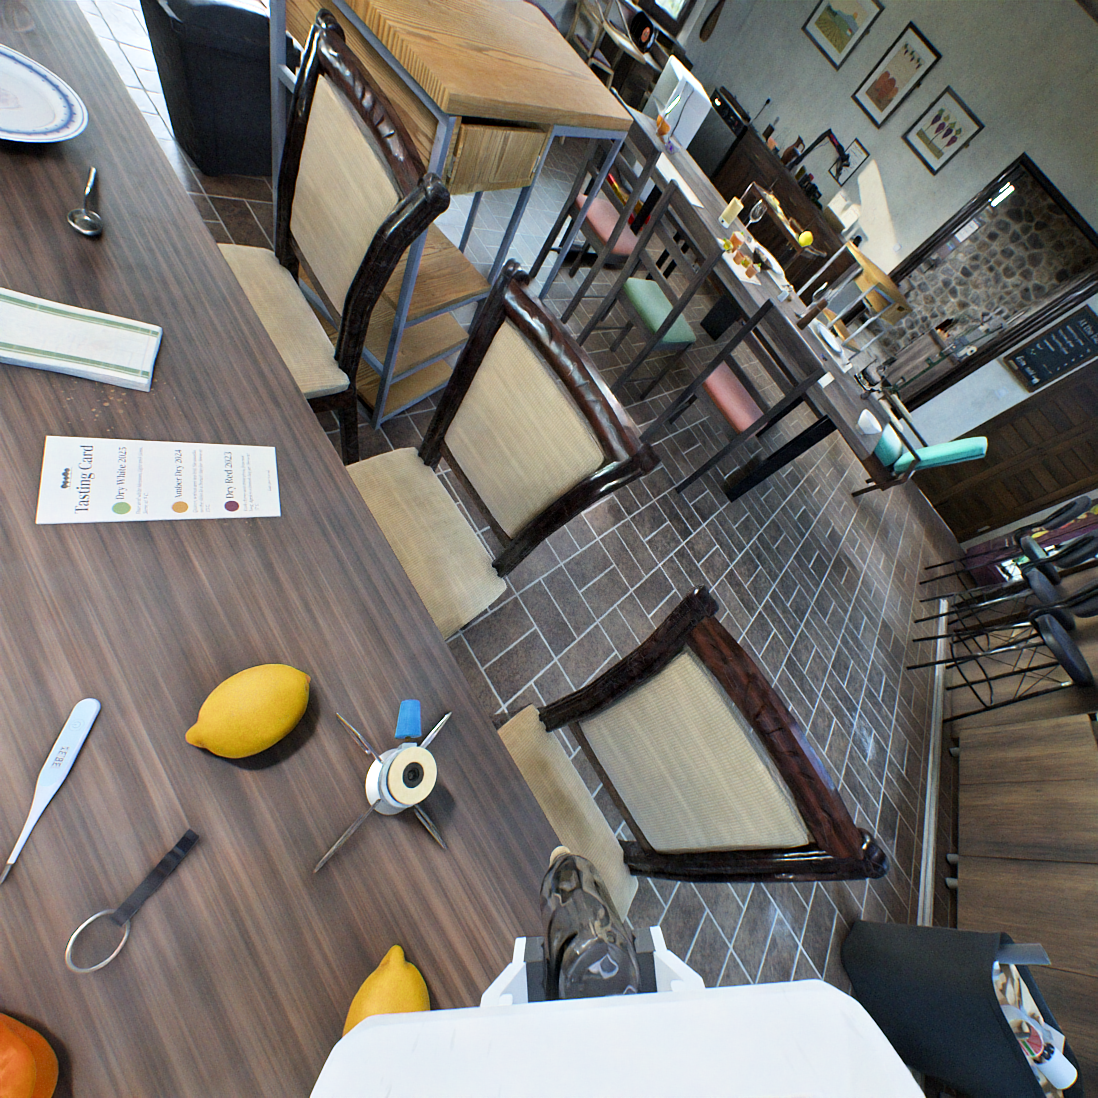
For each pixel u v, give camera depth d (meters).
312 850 0.426
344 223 0.887
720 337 3.897
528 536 0.907
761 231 5.016
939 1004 1.368
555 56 1.335
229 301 0.637
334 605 0.533
